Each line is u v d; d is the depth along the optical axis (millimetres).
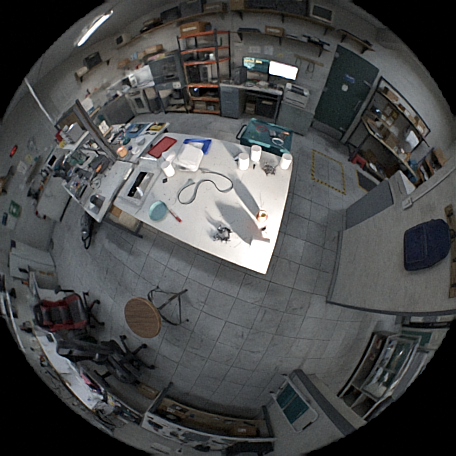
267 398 788
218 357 1132
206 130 2376
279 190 951
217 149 1104
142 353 1083
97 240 1659
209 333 1258
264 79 1889
